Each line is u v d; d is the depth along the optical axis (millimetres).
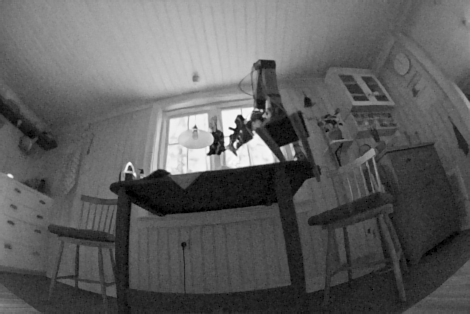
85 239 842
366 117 1495
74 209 1508
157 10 1111
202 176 870
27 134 1513
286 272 1140
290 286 632
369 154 1031
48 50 1074
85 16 961
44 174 1775
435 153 965
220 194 1119
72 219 1460
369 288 715
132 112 1999
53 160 1857
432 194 834
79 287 1133
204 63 1655
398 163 986
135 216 1433
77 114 1933
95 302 859
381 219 636
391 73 1439
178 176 863
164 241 1323
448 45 1078
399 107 1456
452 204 755
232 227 1331
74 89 1589
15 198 1039
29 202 1212
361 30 1261
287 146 1570
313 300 850
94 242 864
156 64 1584
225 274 1180
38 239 1222
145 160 1653
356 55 1543
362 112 1500
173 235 1340
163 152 1835
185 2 1093
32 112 1633
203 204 1287
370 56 1522
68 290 957
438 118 950
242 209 1351
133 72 1611
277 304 604
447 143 884
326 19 1226
